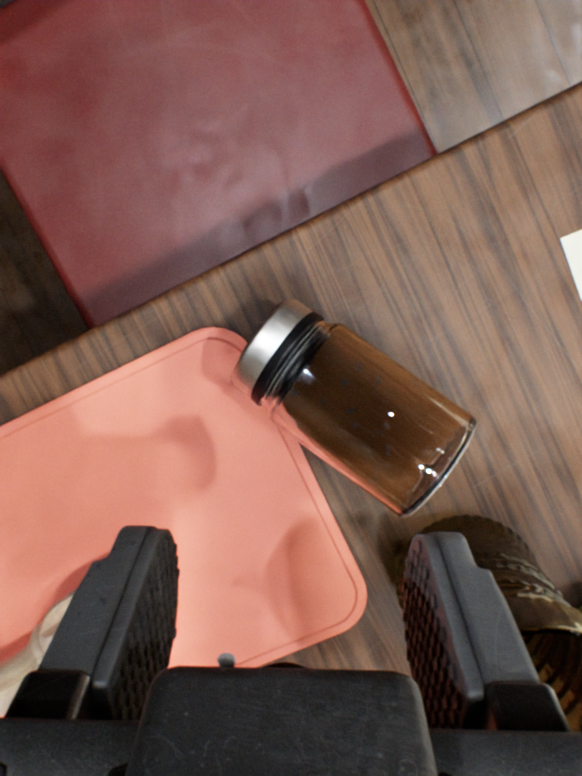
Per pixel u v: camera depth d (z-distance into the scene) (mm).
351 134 542
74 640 102
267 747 57
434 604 117
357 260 291
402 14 964
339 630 317
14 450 316
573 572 305
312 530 310
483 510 304
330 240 290
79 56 550
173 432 308
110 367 308
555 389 292
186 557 317
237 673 65
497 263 286
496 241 285
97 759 77
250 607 319
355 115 540
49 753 78
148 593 119
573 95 273
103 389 307
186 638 324
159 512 315
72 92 555
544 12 948
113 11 542
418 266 289
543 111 275
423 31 965
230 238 564
